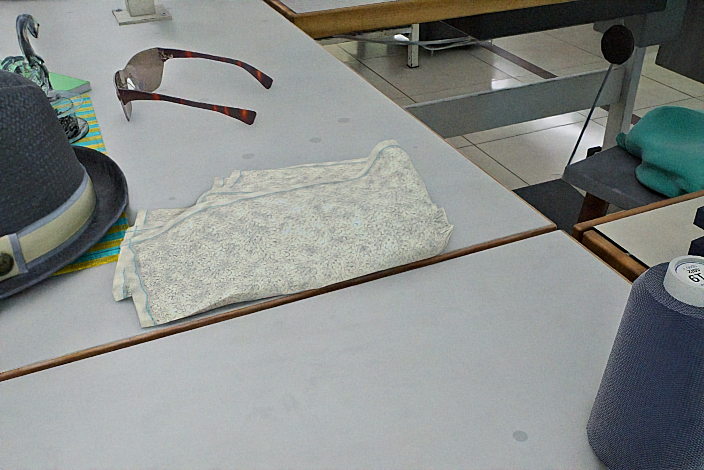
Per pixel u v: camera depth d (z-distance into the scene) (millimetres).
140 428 381
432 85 2908
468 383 405
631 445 325
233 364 422
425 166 639
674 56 1913
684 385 298
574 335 439
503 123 1921
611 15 1535
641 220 552
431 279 491
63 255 521
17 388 409
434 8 1164
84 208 548
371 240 489
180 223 512
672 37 1747
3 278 489
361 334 443
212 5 1139
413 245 492
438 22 3098
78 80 817
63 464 362
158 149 680
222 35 997
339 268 482
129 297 481
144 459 363
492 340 436
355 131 707
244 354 430
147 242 508
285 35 991
